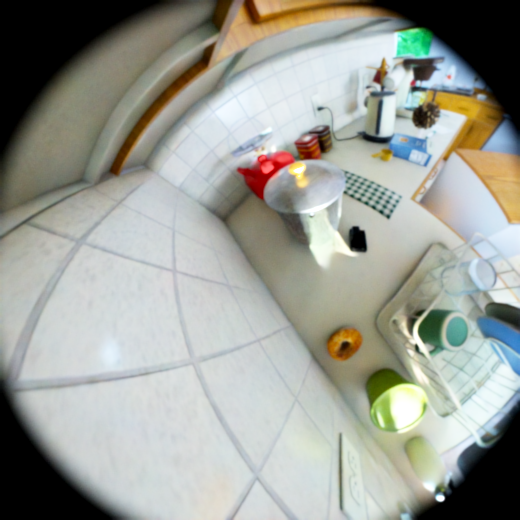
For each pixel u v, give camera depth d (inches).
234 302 8.00
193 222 11.50
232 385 3.42
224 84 5.67
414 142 6.39
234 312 7.21
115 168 3.83
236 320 6.79
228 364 4.11
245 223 21.56
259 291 13.02
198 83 3.59
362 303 10.27
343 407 6.32
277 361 6.48
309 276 13.93
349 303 10.98
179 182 14.71
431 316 4.37
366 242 10.71
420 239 7.68
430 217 6.99
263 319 9.31
